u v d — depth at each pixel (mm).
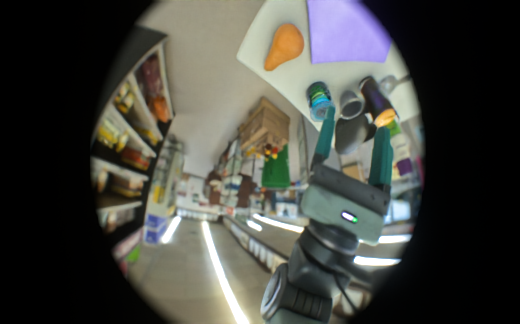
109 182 534
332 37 136
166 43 559
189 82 996
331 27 120
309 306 54
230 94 1174
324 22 117
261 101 1154
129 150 721
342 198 78
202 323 858
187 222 6818
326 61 186
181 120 1663
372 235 54
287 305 57
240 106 1344
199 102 1291
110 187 549
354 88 225
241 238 5404
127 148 712
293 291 67
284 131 1242
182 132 2054
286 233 5633
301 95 305
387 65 120
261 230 6039
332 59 177
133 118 737
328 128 108
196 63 805
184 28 499
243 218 1616
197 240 4594
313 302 56
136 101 539
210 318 1026
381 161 74
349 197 75
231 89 1109
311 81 254
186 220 7186
